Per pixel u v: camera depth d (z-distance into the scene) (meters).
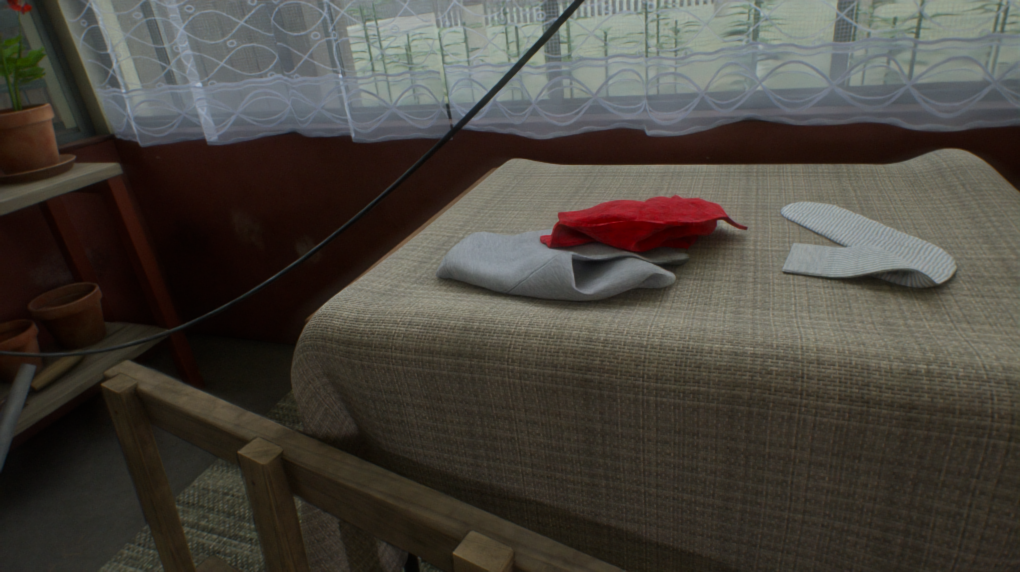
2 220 1.384
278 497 0.640
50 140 1.269
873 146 1.023
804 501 0.539
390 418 0.670
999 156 0.970
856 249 0.669
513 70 0.326
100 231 1.596
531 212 0.916
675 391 0.532
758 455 0.534
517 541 0.507
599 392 0.559
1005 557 0.486
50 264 1.486
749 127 1.075
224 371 1.646
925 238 0.701
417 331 0.626
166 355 1.758
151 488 0.815
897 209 0.783
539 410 0.596
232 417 0.702
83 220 1.554
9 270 1.404
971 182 0.811
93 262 1.584
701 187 0.936
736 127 1.082
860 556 0.540
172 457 1.346
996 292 0.583
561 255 0.657
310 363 0.677
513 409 0.607
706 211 0.729
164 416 0.767
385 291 0.712
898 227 0.735
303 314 1.670
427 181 1.346
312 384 0.689
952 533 0.495
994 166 0.978
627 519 0.623
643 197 0.924
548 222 0.872
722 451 0.546
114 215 1.352
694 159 1.131
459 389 0.617
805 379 0.498
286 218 1.534
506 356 0.586
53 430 1.484
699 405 0.528
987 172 0.838
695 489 0.576
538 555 0.493
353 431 0.747
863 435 0.488
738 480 0.553
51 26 1.502
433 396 0.635
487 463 0.653
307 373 0.682
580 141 1.189
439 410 0.642
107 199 1.336
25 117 1.206
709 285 0.654
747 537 0.581
